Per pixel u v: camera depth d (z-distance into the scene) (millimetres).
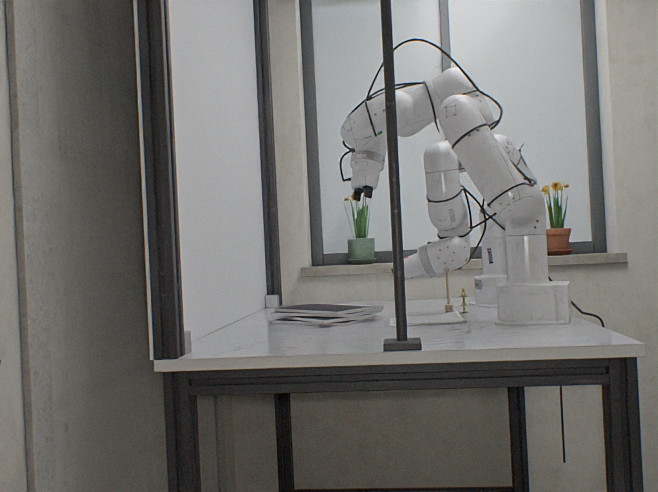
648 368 1960
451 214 1477
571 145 2099
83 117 1135
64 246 1048
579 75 2097
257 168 1928
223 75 1578
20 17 937
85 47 1156
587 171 2095
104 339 1175
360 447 2038
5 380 883
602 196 2069
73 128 1097
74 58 1113
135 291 1327
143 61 1043
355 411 2040
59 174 1043
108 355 1188
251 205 1821
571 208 2099
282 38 2061
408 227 2146
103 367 1166
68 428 1032
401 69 2148
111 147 1245
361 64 2160
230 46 1664
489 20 2123
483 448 2004
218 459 1858
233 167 1634
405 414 2026
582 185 2096
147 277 1042
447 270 1473
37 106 972
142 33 1043
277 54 2062
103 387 1162
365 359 1009
